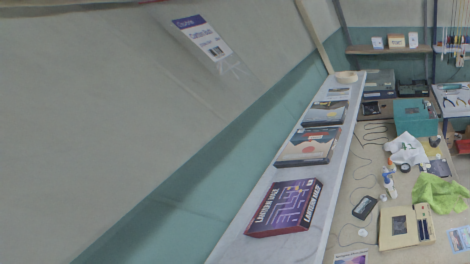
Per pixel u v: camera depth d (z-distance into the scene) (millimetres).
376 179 741
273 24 474
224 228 288
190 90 268
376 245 556
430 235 531
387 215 573
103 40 194
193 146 262
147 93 222
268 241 273
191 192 252
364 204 634
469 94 1367
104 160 184
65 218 160
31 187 148
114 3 205
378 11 1061
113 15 203
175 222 231
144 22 228
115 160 191
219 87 311
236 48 354
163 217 221
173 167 237
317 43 683
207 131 283
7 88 144
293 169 379
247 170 342
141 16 226
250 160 351
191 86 270
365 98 1231
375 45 1101
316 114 513
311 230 286
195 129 267
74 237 163
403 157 807
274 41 469
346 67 1079
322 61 748
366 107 1162
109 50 197
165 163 230
